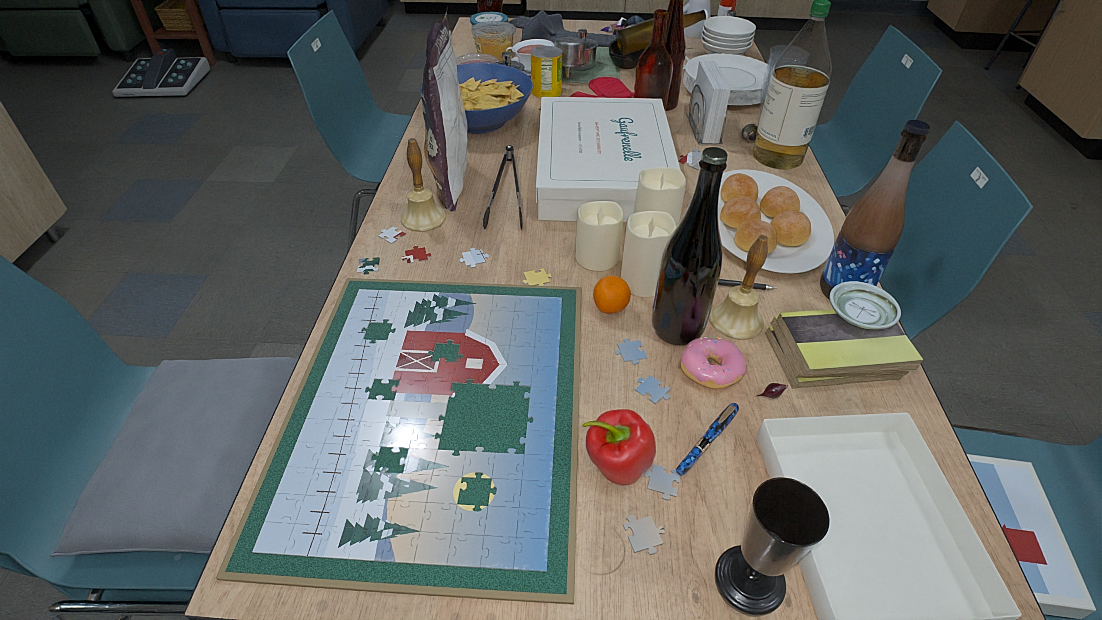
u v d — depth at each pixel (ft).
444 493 2.330
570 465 2.431
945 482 2.263
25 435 2.924
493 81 4.630
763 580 2.051
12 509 2.780
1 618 4.246
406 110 10.028
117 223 7.735
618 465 2.241
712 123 4.231
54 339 3.155
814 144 6.287
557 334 2.943
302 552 2.156
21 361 2.967
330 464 2.417
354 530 2.218
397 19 13.205
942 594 2.077
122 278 6.956
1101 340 6.323
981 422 5.557
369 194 5.691
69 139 9.353
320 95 5.512
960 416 5.607
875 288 2.881
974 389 5.840
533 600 2.057
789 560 1.763
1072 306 6.704
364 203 8.066
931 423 2.610
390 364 2.799
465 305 3.086
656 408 2.665
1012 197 3.626
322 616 2.028
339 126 5.801
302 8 10.708
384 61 11.515
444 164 3.575
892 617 2.024
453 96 3.426
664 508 2.323
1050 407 5.681
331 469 2.401
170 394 3.150
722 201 3.782
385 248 3.467
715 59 5.090
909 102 5.220
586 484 2.396
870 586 2.100
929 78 5.004
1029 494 3.246
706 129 4.262
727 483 2.401
